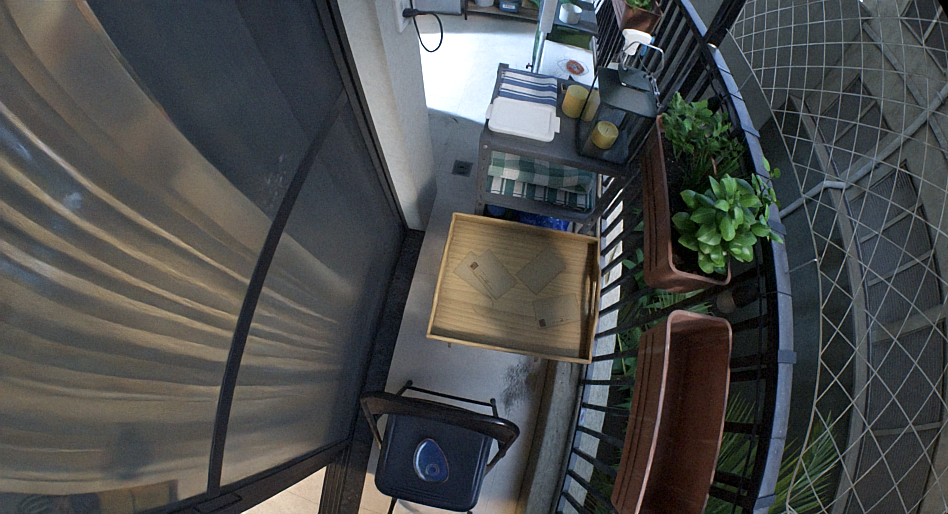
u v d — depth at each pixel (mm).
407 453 984
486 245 1046
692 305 677
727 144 520
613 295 1437
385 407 800
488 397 1458
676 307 734
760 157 475
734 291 472
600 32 1870
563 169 1051
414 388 1320
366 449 1365
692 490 426
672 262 567
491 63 2182
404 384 1475
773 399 333
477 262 1027
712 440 436
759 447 324
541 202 1049
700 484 414
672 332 594
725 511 637
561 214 1036
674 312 502
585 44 1536
